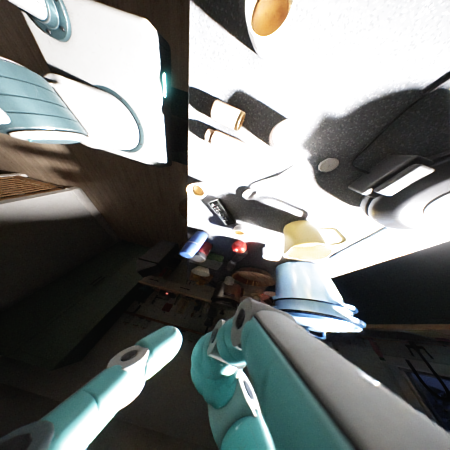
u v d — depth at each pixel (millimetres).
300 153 304
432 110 217
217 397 60
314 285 505
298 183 357
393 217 272
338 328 423
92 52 261
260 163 339
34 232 1622
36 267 1790
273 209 442
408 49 183
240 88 246
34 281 1837
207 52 223
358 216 393
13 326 1518
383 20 172
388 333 1431
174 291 2177
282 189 380
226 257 786
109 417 53
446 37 171
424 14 164
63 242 1960
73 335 1555
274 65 218
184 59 747
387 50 187
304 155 305
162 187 1515
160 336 88
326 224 441
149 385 1645
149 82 276
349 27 180
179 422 1477
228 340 56
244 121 282
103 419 50
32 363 1331
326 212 406
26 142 1450
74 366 1649
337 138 270
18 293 1732
